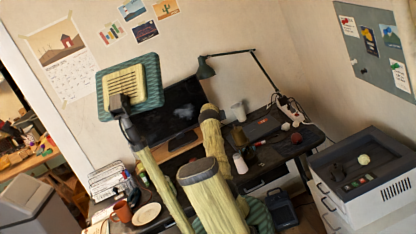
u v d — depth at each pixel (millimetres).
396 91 1725
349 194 1675
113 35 2543
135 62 1468
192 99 2581
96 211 2568
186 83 2540
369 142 1963
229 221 1481
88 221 2502
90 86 2617
